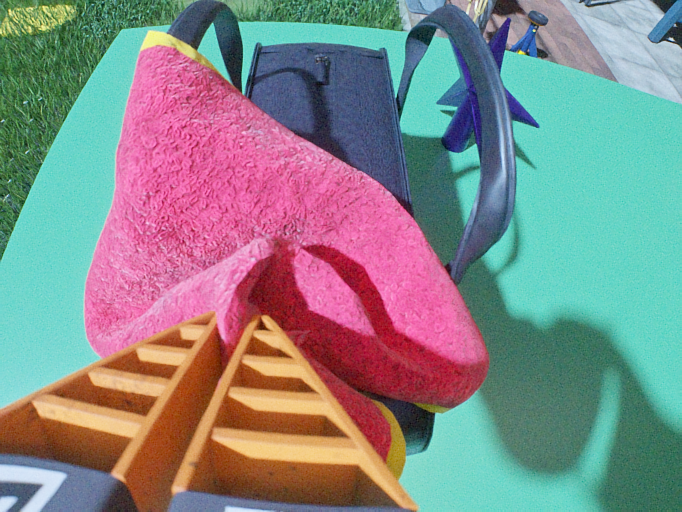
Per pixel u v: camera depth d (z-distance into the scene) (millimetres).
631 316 422
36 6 1689
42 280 359
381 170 230
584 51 2148
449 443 339
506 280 424
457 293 153
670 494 325
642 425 359
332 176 143
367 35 608
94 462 66
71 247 381
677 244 490
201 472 57
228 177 123
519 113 371
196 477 54
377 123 247
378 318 155
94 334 143
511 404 361
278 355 103
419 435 175
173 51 115
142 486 55
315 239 151
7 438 57
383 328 153
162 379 76
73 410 61
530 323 404
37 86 1404
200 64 123
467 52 145
